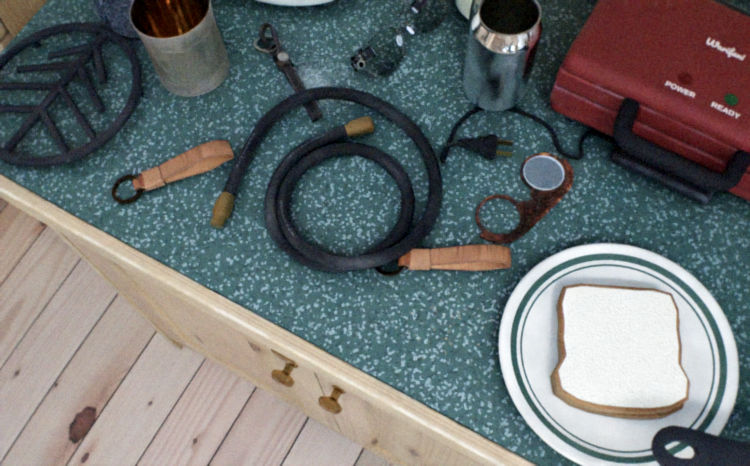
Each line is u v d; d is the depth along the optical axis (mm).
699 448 499
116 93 751
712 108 610
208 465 1478
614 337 588
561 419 584
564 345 586
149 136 727
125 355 1573
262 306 646
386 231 674
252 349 1027
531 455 585
